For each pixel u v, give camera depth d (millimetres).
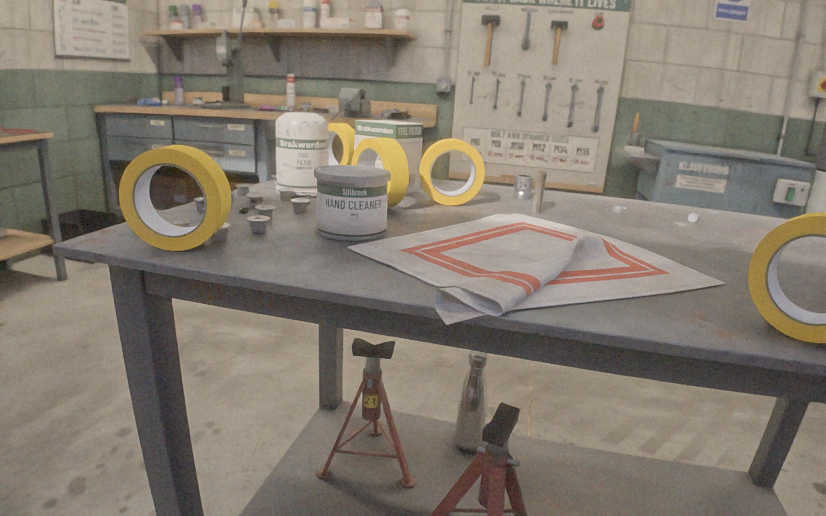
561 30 2872
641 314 435
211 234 513
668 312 444
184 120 2905
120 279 551
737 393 1840
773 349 379
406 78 3195
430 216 753
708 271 574
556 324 404
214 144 2906
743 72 2718
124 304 562
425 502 993
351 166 653
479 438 1138
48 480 1183
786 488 1328
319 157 810
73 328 1987
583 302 454
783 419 1004
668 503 1011
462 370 1907
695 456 1475
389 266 516
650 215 878
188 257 502
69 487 1171
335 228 592
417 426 1231
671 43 2767
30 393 1527
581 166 3085
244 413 1560
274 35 3243
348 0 3127
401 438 1183
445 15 3021
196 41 3453
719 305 468
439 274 496
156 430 616
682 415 1690
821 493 1299
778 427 1013
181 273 476
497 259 557
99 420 1447
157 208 3295
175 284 539
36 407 1463
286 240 582
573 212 854
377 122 864
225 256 513
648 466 1127
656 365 438
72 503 1125
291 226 645
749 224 874
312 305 505
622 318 424
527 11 2884
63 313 2109
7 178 2527
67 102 2844
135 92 3389
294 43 3298
